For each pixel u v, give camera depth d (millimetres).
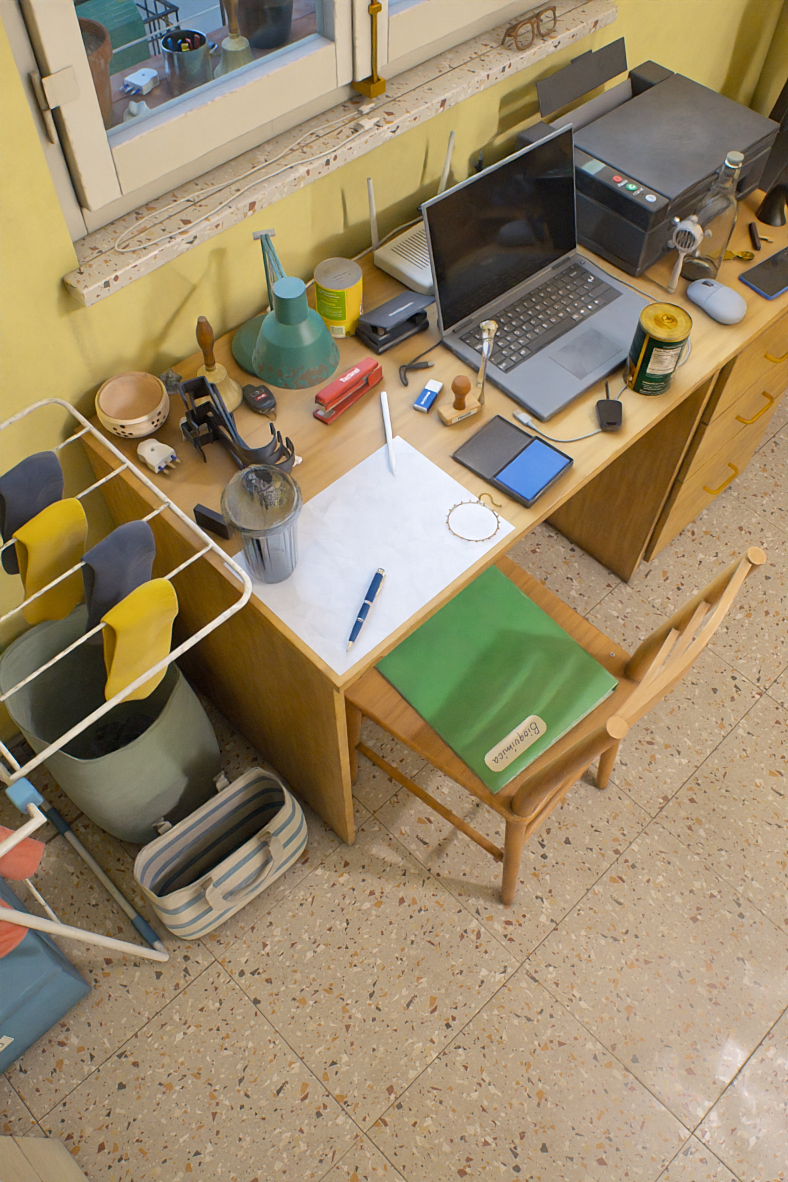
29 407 1193
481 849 1808
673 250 1641
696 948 1711
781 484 2305
